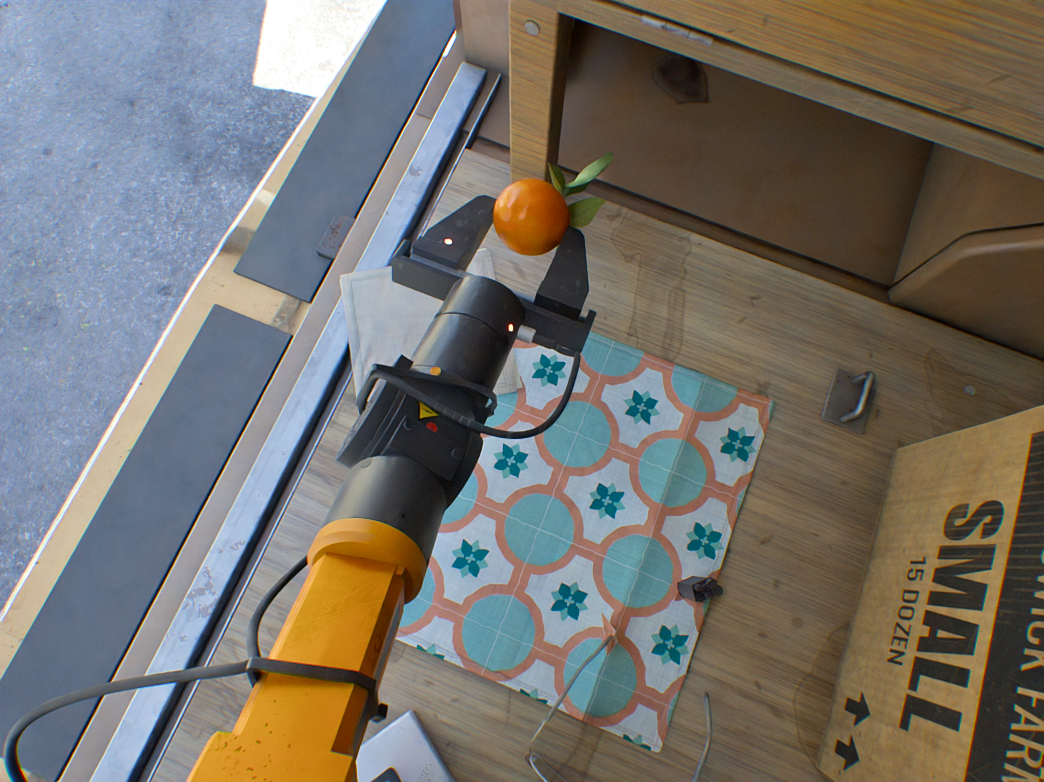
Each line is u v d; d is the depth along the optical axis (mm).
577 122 770
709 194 748
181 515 722
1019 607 428
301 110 1372
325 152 838
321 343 687
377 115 852
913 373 685
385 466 342
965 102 403
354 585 296
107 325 1249
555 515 643
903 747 487
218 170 1335
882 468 659
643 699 603
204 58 1402
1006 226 581
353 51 881
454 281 459
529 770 588
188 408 752
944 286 653
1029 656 406
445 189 734
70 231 1298
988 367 687
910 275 688
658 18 433
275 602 622
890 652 545
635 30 450
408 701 601
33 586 706
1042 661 395
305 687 256
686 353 688
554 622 618
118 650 687
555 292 460
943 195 684
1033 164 424
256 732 241
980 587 471
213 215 1310
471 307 428
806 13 390
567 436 662
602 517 642
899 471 639
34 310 1256
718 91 783
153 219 1306
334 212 817
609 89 782
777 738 597
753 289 707
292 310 788
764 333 694
